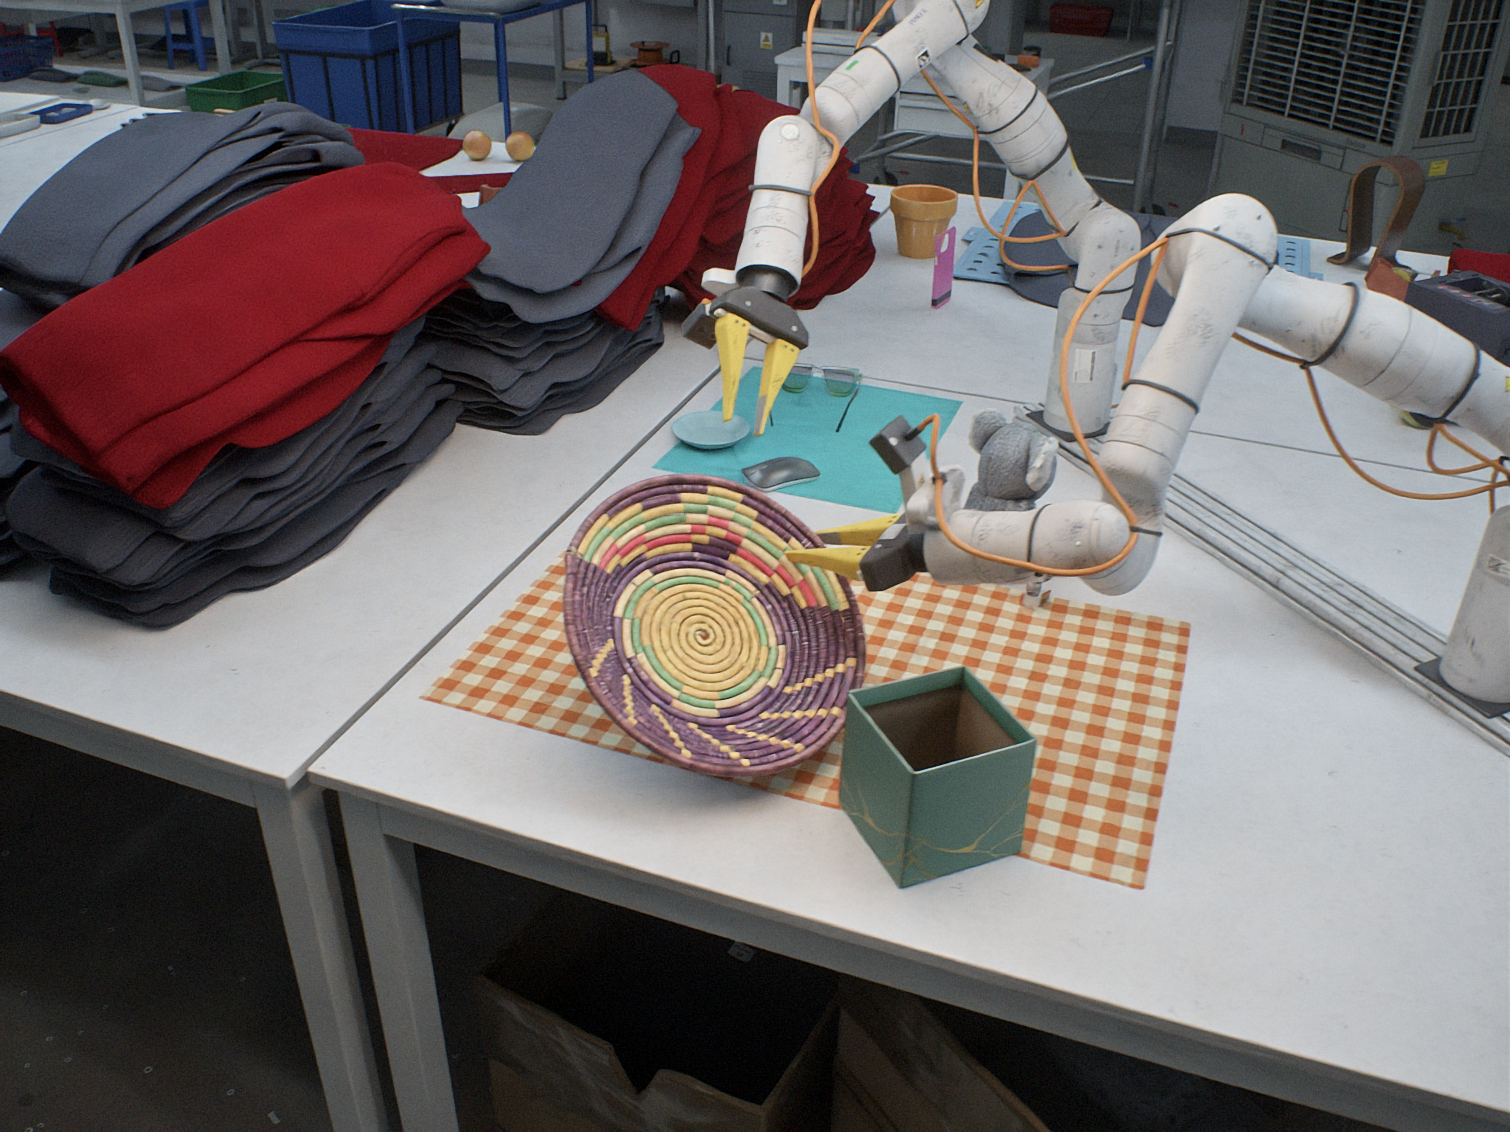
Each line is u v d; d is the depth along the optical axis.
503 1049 1.657
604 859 1.247
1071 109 8.400
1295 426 2.115
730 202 2.245
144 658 1.508
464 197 3.161
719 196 2.210
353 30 6.381
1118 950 1.156
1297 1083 1.098
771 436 2.041
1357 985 1.122
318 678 1.482
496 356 2.011
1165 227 2.949
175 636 1.547
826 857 1.252
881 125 6.337
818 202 2.589
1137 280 2.654
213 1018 2.171
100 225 1.667
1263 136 5.232
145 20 9.823
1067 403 1.206
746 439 2.031
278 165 1.831
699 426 2.053
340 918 1.516
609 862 1.246
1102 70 9.613
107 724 1.405
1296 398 2.213
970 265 2.742
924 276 2.712
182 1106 2.022
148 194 1.682
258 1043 2.130
